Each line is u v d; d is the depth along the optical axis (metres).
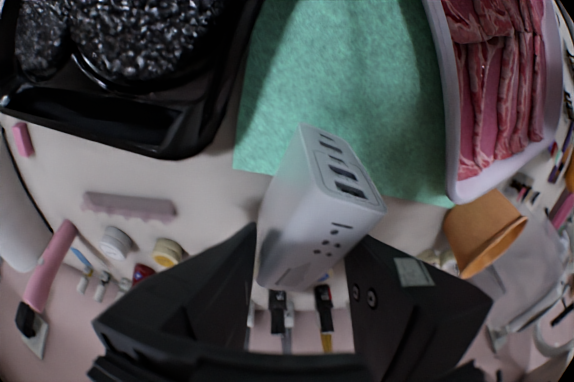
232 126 0.109
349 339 0.274
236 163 0.121
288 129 0.108
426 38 0.071
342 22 0.072
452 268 0.265
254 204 0.147
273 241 0.085
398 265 0.051
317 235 0.070
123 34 0.057
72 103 0.071
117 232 0.163
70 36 0.052
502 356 0.163
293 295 0.259
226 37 0.070
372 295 0.058
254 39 0.078
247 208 0.149
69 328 0.169
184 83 0.086
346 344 0.267
